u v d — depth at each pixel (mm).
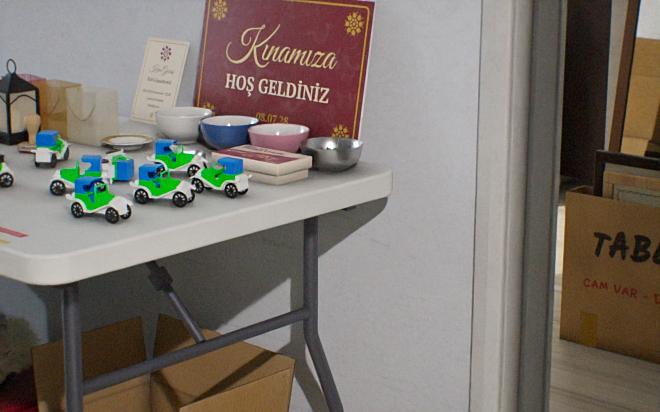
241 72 2564
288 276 2632
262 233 2658
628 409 3304
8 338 2806
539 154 2289
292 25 2483
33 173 2310
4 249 1880
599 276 3665
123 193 2179
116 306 2987
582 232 3675
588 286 3691
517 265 2315
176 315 2863
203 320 2811
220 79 2598
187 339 2746
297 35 2476
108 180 2179
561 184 5535
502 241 2282
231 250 2722
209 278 2778
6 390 2722
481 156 2274
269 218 2133
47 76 3009
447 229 2364
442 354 2417
